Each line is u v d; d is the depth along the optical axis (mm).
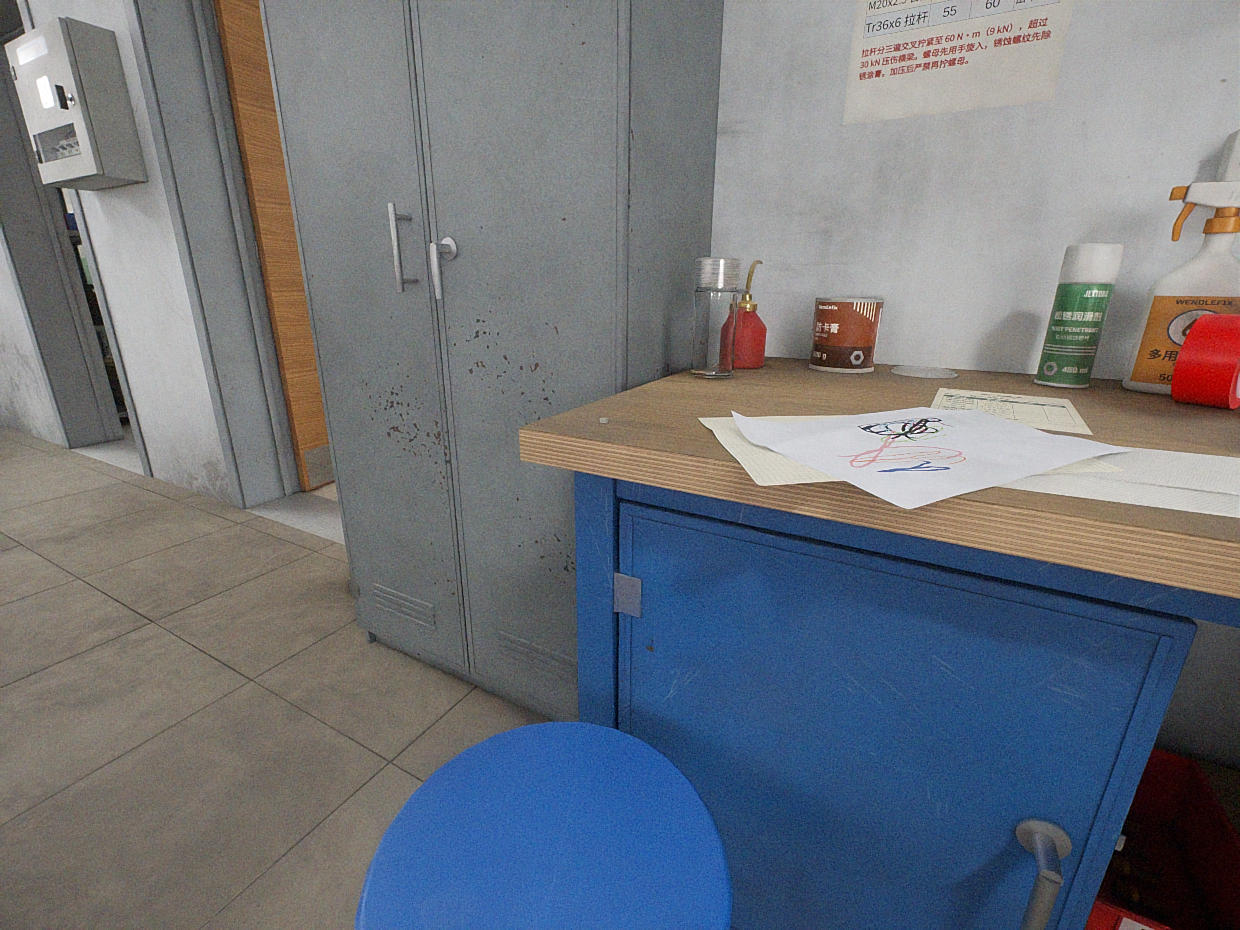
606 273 847
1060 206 859
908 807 518
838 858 571
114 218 2280
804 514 446
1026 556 378
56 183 2169
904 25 892
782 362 1049
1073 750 436
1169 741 974
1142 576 350
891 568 468
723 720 596
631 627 624
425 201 982
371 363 1165
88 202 2351
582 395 927
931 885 527
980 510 384
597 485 589
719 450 494
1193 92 762
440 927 414
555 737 587
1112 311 862
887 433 529
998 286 923
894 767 514
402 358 1116
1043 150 852
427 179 966
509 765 554
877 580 476
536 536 1065
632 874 453
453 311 1017
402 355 1113
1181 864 749
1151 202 810
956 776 488
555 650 1123
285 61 1057
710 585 559
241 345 2267
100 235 2376
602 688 665
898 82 915
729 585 548
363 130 1008
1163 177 798
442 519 1187
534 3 791
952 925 528
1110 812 434
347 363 1204
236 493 2367
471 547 1165
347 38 970
